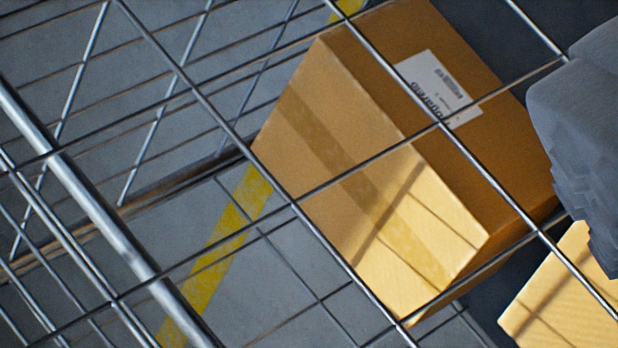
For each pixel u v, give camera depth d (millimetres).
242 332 2622
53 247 1717
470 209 1606
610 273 85
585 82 71
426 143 1638
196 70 2431
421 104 1125
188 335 963
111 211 992
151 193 1810
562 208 1750
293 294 2474
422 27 1744
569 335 1536
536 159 1691
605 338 1502
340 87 1671
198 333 960
